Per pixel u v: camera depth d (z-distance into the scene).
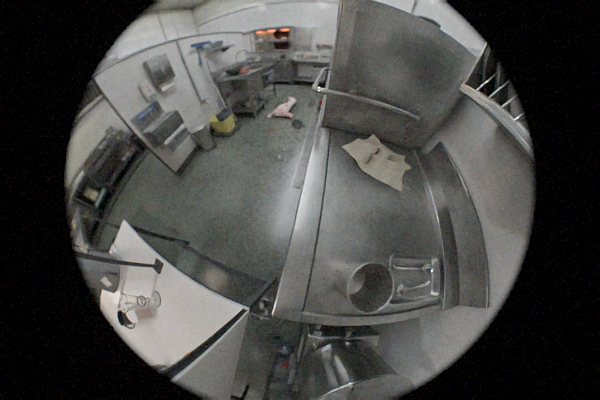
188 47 0.819
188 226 1.130
